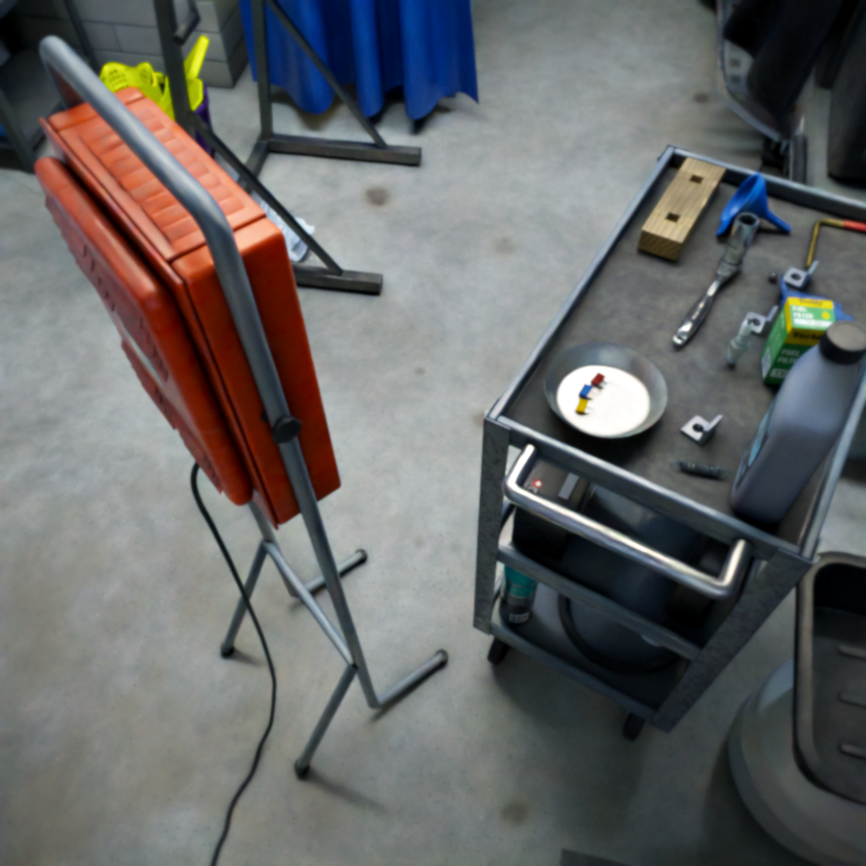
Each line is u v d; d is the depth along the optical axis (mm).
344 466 1904
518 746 1521
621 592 1199
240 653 1641
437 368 2076
